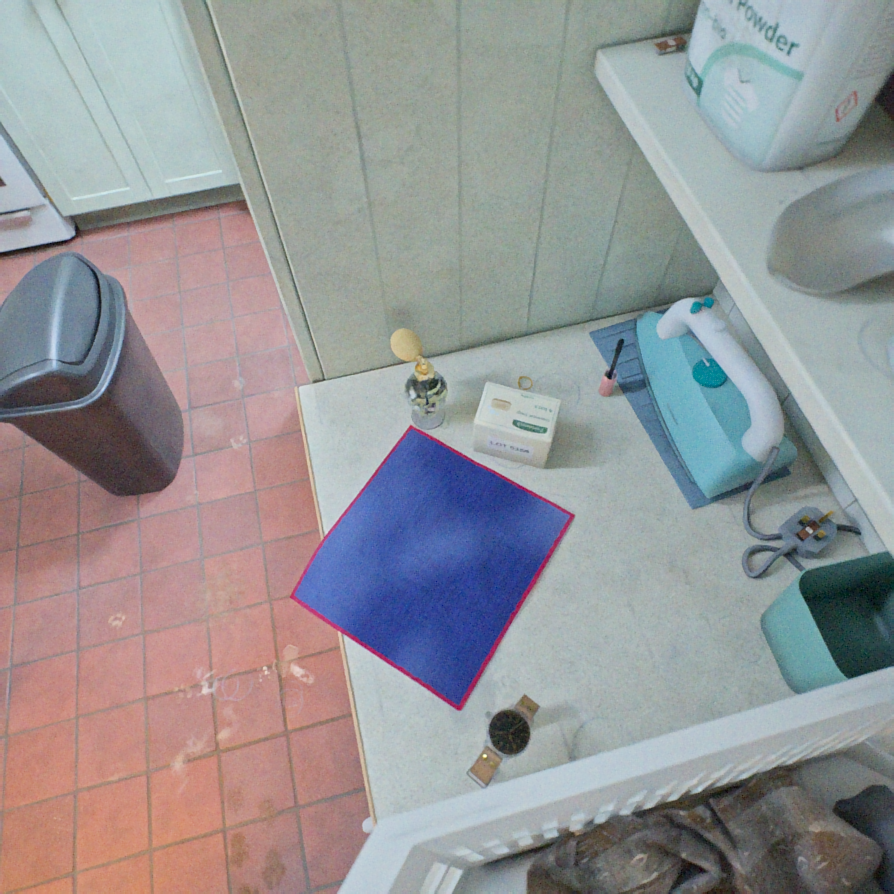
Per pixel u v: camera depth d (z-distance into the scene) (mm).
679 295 971
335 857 1416
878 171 464
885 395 419
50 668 1617
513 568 779
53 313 1372
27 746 1533
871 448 401
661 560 785
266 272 2235
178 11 1791
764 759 580
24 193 2075
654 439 860
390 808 665
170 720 1554
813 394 424
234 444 1914
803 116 476
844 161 525
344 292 791
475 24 564
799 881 587
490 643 740
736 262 475
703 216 500
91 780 1497
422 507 820
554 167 714
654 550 791
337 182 660
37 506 1830
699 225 507
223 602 1690
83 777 1500
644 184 768
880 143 534
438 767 682
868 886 623
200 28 516
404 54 570
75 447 1565
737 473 762
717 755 482
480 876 632
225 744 1527
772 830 607
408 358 790
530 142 679
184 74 1937
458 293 844
